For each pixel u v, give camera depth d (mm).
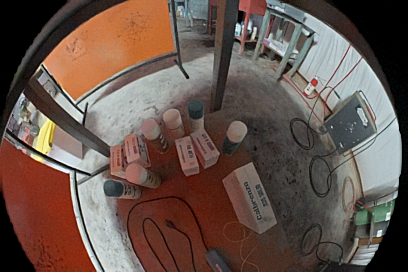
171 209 506
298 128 881
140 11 410
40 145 373
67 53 324
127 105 967
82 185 715
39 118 1176
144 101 973
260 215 305
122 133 867
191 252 431
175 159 584
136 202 512
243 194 334
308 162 774
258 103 959
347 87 541
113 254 547
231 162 577
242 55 1276
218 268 358
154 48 794
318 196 666
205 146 469
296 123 899
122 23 433
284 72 1194
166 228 475
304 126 892
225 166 571
